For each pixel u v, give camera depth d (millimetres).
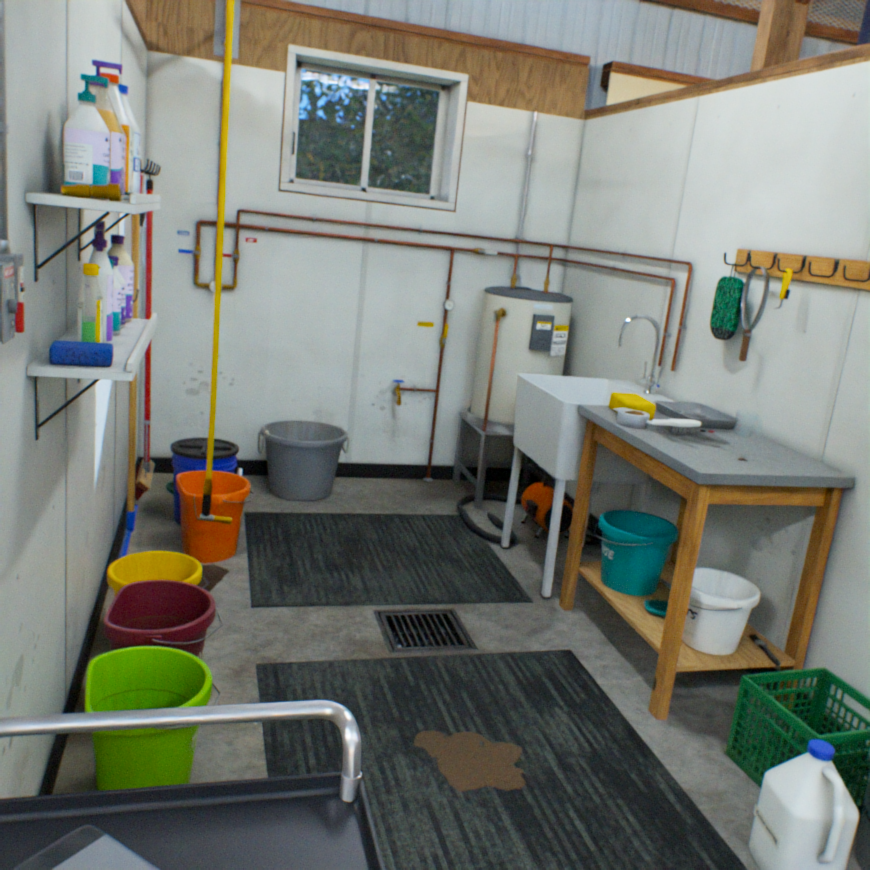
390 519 4376
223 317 4597
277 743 2452
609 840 2210
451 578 3739
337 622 3231
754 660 2877
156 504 4234
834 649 2796
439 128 4869
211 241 4480
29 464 1760
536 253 4985
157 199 2290
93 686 2170
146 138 4271
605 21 4927
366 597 3458
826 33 5235
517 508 4805
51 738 2181
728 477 2601
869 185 2729
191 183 4381
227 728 2508
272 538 3951
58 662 2242
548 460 3609
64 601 2300
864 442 2706
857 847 2260
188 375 4625
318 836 941
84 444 2559
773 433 3140
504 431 4664
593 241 4689
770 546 3130
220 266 3096
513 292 4538
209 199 4424
